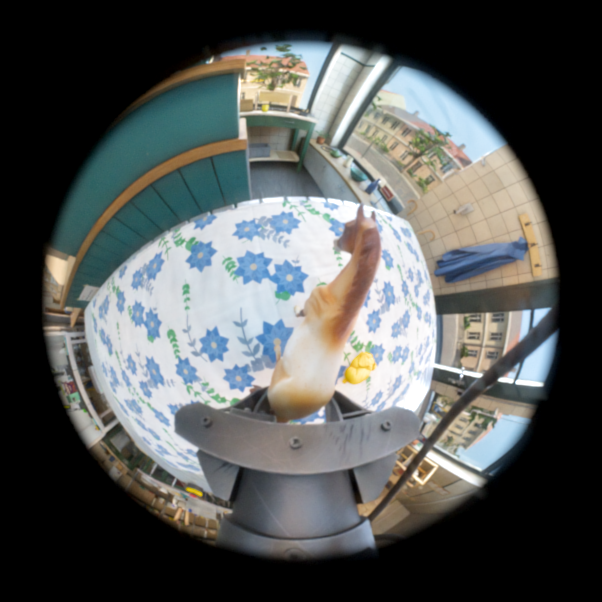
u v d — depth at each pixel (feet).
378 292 0.810
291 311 0.622
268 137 2.325
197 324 0.480
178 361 0.412
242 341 0.541
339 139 2.473
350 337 0.706
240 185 0.780
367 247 0.177
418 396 1.072
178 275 0.459
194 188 0.535
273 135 2.267
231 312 0.540
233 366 0.512
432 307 1.221
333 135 2.289
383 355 0.786
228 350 0.516
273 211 0.644
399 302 0.891
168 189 0.352
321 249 0.704
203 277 0.508
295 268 0.648
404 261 1.002
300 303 0.639
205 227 0.518
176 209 0.603
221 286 0.535
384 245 0.908
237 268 0.564
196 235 0.499
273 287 0.608
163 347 0.387
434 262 2.043
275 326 0.593
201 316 0.491
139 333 0.317
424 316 1.081
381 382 0.772
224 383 0.483
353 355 0.703
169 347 0.403
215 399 0.448
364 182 2.871
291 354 0.250
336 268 0.720
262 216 0.622
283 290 0.620
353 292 0.200
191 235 0.488
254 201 0.617
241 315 0.553
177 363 0.408
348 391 0.675
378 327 0.783
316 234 0.707
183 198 0.552
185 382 0.405
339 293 0.230
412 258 1.092
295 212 0.685
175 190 0.415
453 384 1.281
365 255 0.180
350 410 0.213
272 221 0.637
